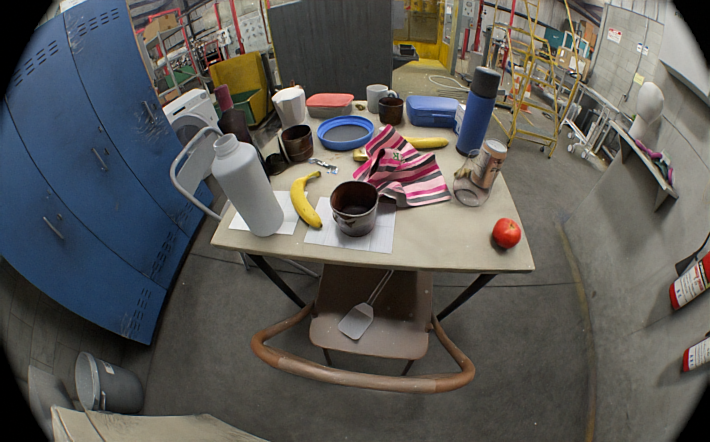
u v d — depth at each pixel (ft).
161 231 3.243
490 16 15.317
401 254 1.346
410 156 1.843
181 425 1.299
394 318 1.974
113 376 1.521
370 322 1.940
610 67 4.470
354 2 3.388
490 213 1.511
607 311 2.264
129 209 2.408
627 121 3.929
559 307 3.054
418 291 2.125
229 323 3.283
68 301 0.950
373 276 2.251
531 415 1.967
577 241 3.591
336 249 1.387
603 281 2.570
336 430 2.273
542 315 3.039
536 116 8.338
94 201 1.621
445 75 11.341
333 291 2.166
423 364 2.862
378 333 1.894
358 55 4.572
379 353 1.779
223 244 1.439
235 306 3.488
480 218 1.486
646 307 1.267
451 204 1.576
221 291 3.659
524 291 3.387
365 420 2.373
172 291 3.591
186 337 3.021
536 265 3.677
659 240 1.199
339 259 1.347
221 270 3.940
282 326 1.385
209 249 4.257
